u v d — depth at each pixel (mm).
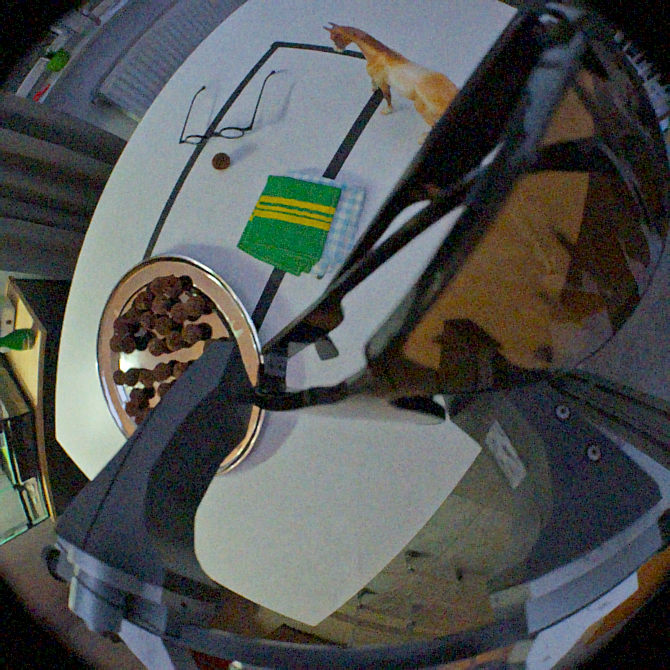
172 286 385
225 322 403
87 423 489
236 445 94
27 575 586
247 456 421
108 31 376
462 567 1166
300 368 397
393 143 357
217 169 384
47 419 621
